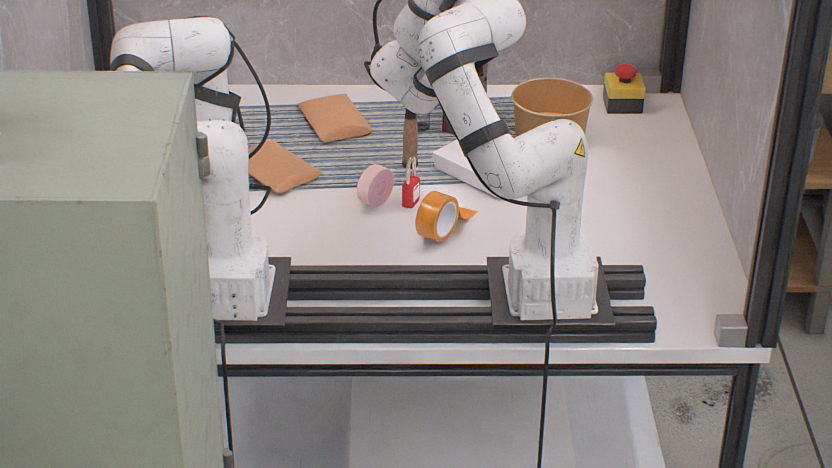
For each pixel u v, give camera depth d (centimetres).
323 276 223.5
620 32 281.4
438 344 215.9
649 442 301.1
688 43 276.3
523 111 262.4
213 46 214.1
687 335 218.1
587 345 215.9
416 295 224.7
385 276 223.6
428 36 198.8
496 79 286.5
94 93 123.2
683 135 270.1
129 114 120.1
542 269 211.1
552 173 201.3
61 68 251.6
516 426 260.8
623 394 314.2
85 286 112.9
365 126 267.5
